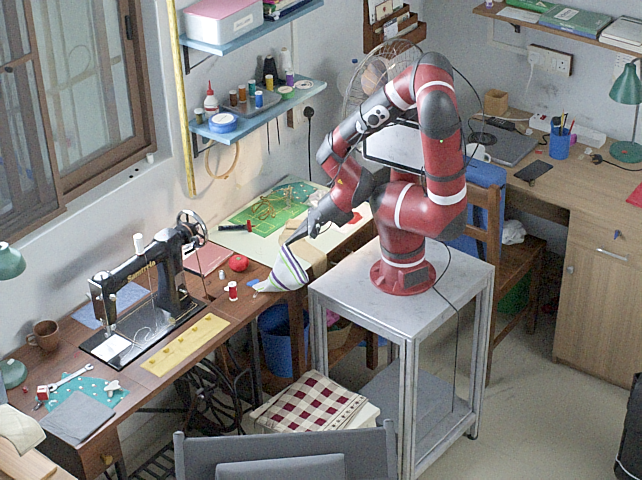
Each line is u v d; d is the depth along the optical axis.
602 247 3.522
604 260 3.560
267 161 3.694
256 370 3.250
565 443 3.595
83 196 3.081
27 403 2.737
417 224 2.872
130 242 3.233
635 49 3.466
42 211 2.972
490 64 4.150
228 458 2.513
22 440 2.378
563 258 4.368
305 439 2.526
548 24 3.659
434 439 3.437
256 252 3.388
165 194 3.298
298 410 3.129
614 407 3.737
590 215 3.493
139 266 2.881
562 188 3.615
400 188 2.904
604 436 3.613
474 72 4.219
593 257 3.584
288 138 3.754
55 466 2.495
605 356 3.755
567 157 3.793
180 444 2.512
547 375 3.905
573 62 3.898
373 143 2.971
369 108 2.776
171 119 3.204
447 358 4.012
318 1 3.306
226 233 3.488
